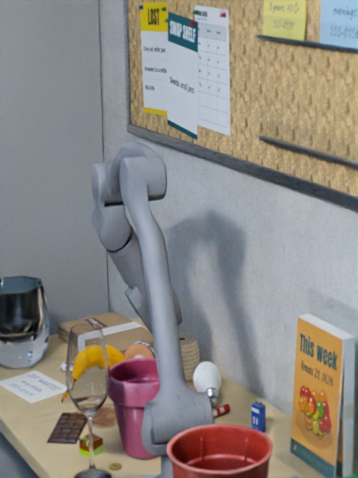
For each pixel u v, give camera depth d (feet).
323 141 6.749
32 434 7.387
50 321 9.931
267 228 7.562
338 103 6.564
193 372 8.149
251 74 7.431
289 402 7.519
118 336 8.801
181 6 8.230
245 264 7.880
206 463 5.881
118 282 9.950
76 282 9.995
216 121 7.918
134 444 6.966
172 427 6.235
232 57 7.634
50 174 9.738
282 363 7.554
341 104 6.538
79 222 9.928
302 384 6.799
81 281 10.016
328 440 6.562
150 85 8.824
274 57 7.151
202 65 8.020
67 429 7.379
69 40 9.643
